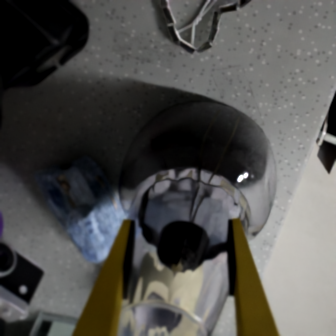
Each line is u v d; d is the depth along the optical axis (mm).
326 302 677
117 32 327
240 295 243
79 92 350
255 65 332
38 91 351
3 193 396
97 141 368
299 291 678
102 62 338
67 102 354
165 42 328
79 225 361
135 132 363
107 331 222
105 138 367
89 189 359
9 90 352
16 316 408
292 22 317
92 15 323
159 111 353
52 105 356
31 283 419
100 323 225
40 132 367
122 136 365
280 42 324
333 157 507
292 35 321
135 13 320
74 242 380
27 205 400
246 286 248
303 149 362
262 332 227
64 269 431
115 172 381
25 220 407
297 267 702
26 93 352
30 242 418
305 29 319
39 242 418
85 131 365
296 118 350
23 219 407
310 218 762
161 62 335
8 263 409
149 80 342
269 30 320
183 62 334
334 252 732
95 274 432
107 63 338
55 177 358
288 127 354
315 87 338
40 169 383
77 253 422
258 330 227
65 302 450
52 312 456
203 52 330
